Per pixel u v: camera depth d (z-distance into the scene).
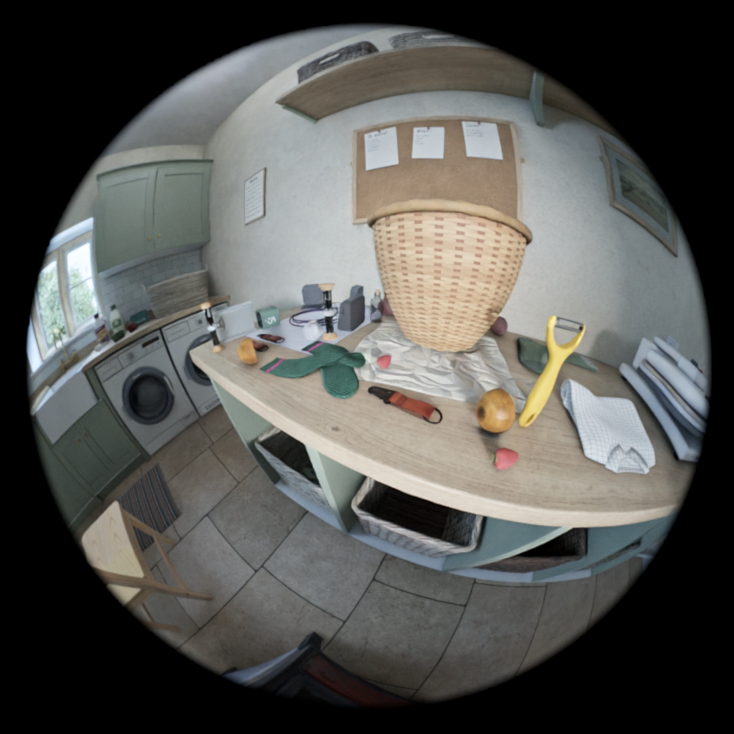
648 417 0.137
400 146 0.406
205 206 0.928
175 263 1.091
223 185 0.804
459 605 0.359
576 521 0.094
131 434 0.679
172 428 1.032
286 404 0.265
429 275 0.289
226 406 0.557
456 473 0.172
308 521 0.763
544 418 0.223
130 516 0.242
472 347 0.441
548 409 0.239
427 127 0.317
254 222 0.855
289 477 0.679
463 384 0.308
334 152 0.503
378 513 0.747
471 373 0.338
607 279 0.289
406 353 0.406
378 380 0.319
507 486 0.148
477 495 0.147
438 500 0.173
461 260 0.250
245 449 1.109
